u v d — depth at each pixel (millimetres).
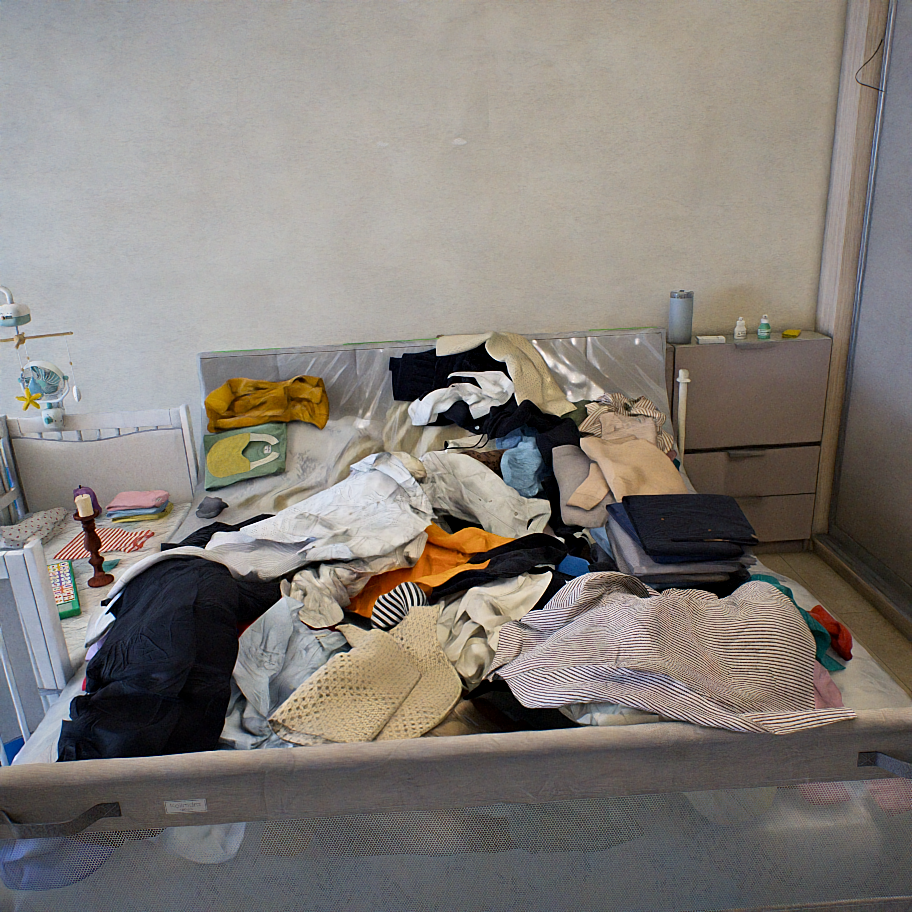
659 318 3456
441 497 2280
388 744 1166
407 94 3124
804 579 3410
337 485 2184
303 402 3106
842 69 3140
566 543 2361
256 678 1499
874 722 1172
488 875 1258
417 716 1355
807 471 3495
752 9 3072
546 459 2551
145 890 1243
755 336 3413
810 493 3536
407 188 3239
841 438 3457
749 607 1457
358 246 3307
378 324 3418
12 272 3288
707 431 3415
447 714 1389
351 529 1930
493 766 1186
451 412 2940
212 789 1180
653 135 3209
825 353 3321
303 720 1308
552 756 1181
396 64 3087
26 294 3319
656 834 1246
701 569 1691
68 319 3360
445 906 1276
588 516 2157
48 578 1845
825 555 3541
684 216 3319
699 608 1463
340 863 1243
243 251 3296
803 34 3108
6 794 1167
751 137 3226
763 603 1461
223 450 2984
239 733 1423
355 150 3184
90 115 3105
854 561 3364
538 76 3121
